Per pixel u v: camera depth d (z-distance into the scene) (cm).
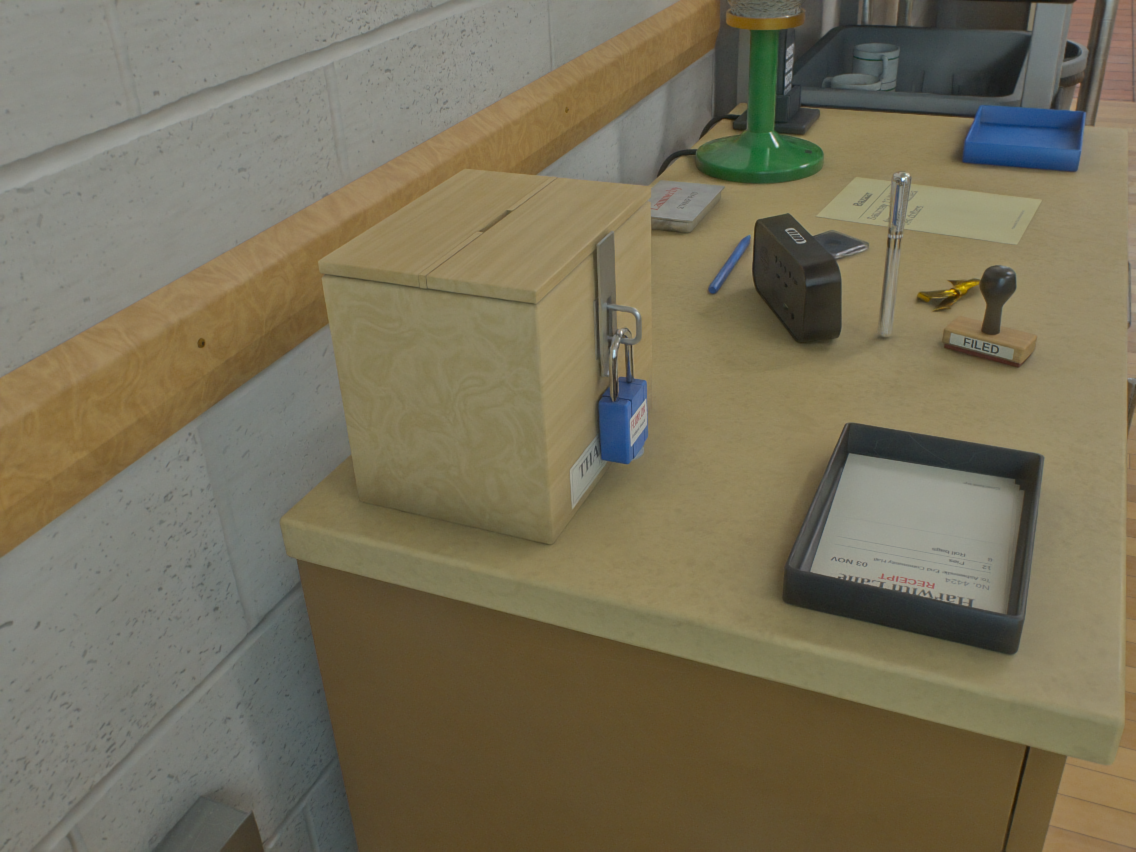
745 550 66.1
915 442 72.2
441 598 69.8
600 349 68.3
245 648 86.1
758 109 125.8
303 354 86.6
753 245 97.6
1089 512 67.9
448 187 74.3
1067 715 54.1
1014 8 414.9
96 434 65.6
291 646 91.9
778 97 139.2
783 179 124.0
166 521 75.4
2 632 64.1
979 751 58.6
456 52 100.3
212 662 82.6
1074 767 146.6
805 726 62.7
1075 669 56.3
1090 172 122.9
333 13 82.9
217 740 84.8
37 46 59.7
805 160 125.4
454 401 64.8
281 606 89.6
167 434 72.2
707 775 68.0
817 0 231.9
